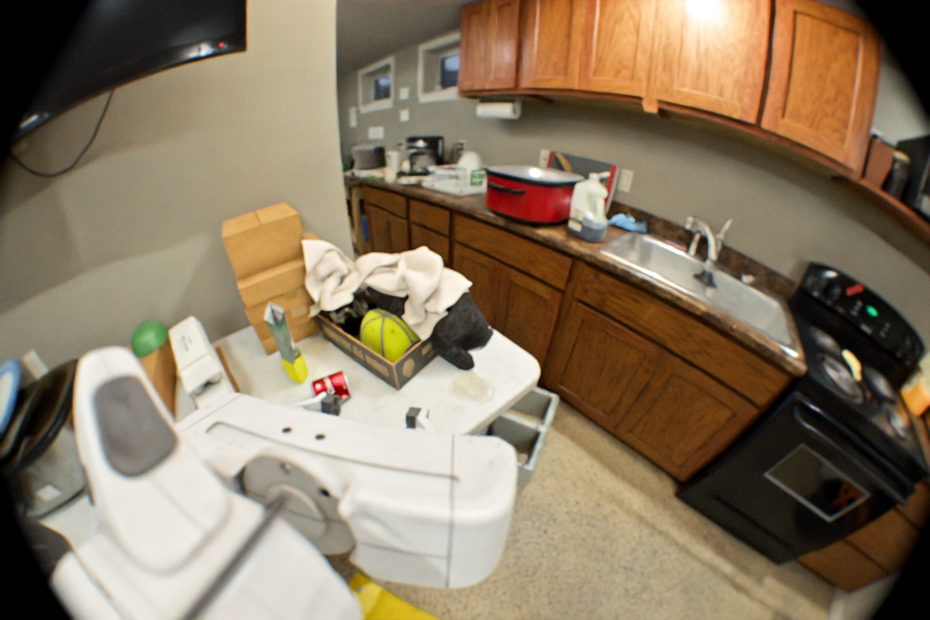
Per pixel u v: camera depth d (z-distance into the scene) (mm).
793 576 523
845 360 523
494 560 97
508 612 724
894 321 376
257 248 616
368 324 703
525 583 816
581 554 897
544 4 835
